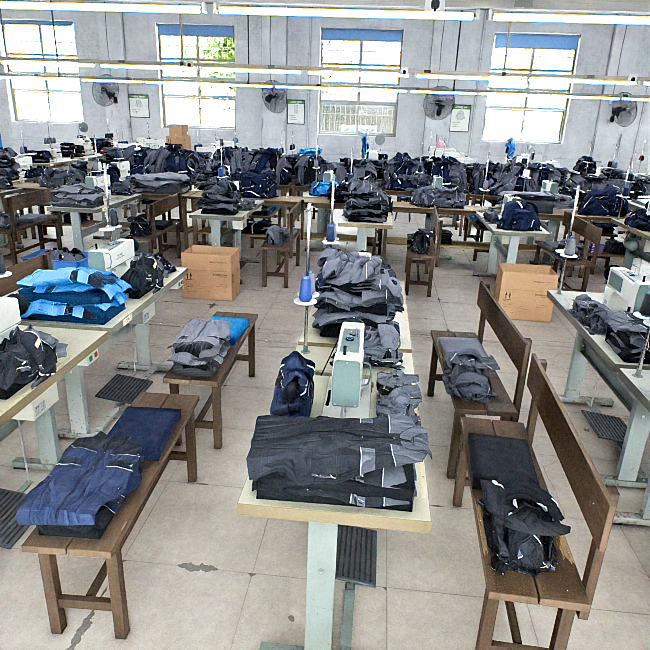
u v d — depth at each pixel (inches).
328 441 65.05
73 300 114.61
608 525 64.24
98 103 533.60
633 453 117.02
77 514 72.15
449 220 414.89
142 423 99.88
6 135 576.05
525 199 274.46
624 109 488.62
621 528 108.00
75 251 235.11
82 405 126.29
